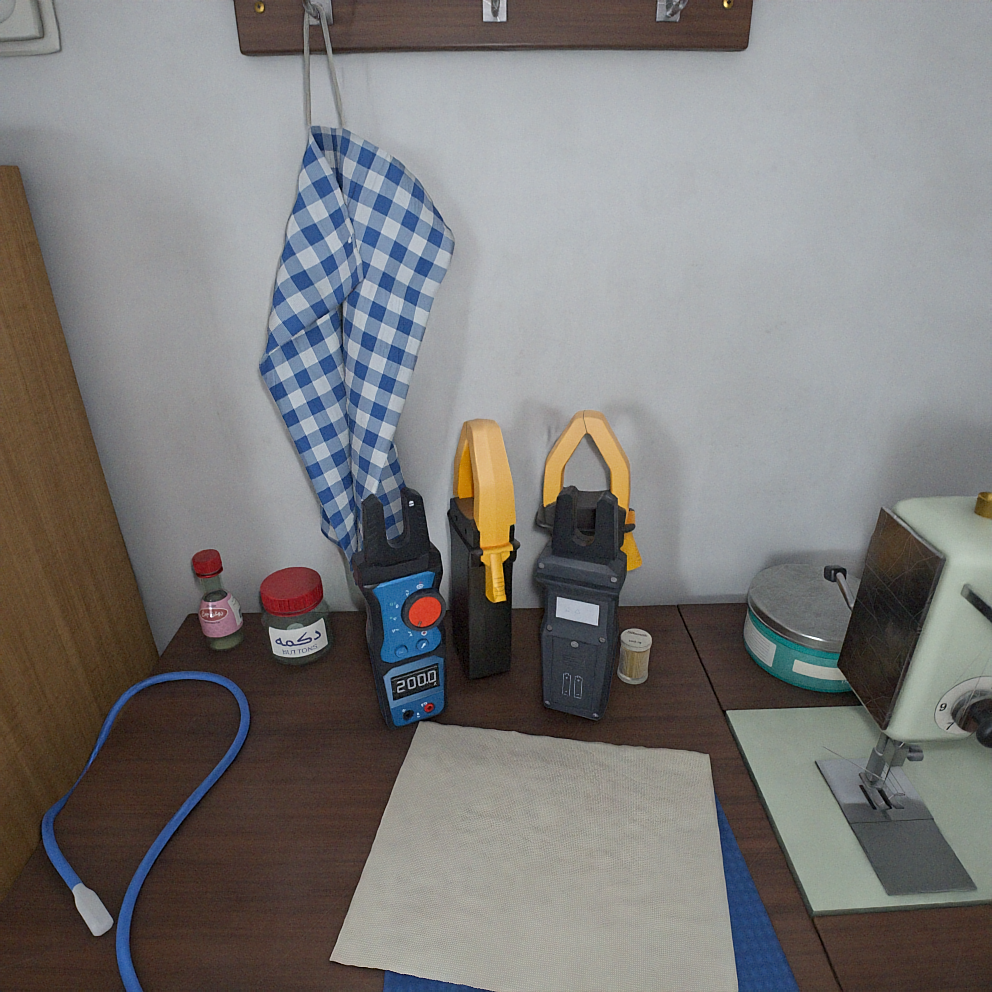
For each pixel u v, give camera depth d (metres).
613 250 0.570
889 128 0.528
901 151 0.536
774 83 0.514
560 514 0.493
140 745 0.539
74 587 0.588
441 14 0.478
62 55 0.496
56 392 0.567
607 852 0.446
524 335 0.601
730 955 0.382
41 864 0.441
